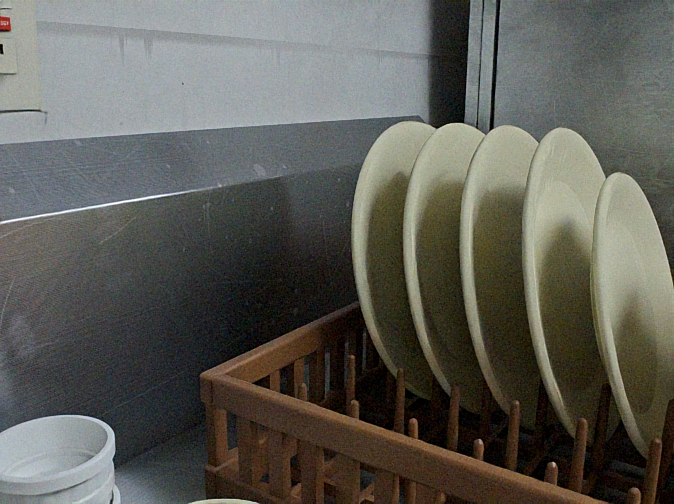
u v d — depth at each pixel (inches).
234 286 23.92
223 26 24.26
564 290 20.96
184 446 21.88
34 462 16.74
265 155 25.43
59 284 18.04
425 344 19.51
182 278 21.77
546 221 20.32
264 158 25.26
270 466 17.16
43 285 17.64
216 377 17.74
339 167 28.28
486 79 34.77
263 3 25.81
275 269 25.72
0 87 17.66
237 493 18.03
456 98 41.14
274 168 25.23
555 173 21.19
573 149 21.89
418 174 20.15
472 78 35.20
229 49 24.68
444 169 22.70
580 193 23.19
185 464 20.83
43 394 18.10
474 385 22.25
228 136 24.77
